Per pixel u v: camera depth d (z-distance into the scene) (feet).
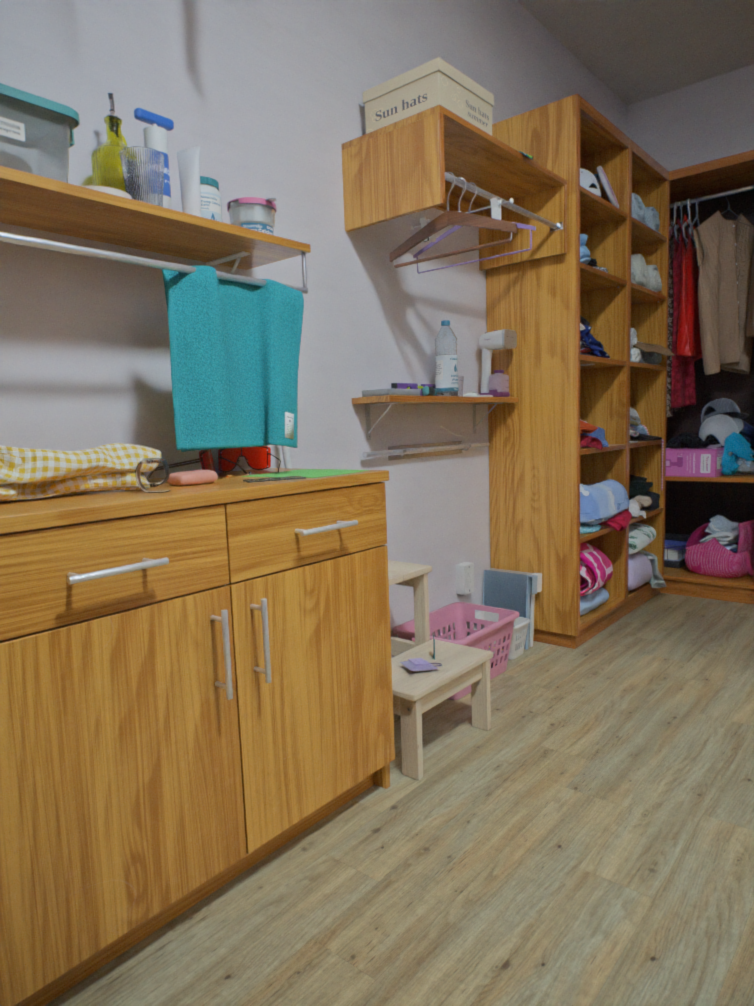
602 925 4.045
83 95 4.786
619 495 9.526
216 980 3.743
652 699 7.229
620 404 9.783
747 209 10.556
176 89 5.351
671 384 11.218
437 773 5.865
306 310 6.553
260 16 5.953
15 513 3.242
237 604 4.246
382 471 5.266
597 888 4.364
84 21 4.765
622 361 9.533
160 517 3.793
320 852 4.835
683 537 12.263
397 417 7.734
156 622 3.806
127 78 5.032
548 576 8.940
